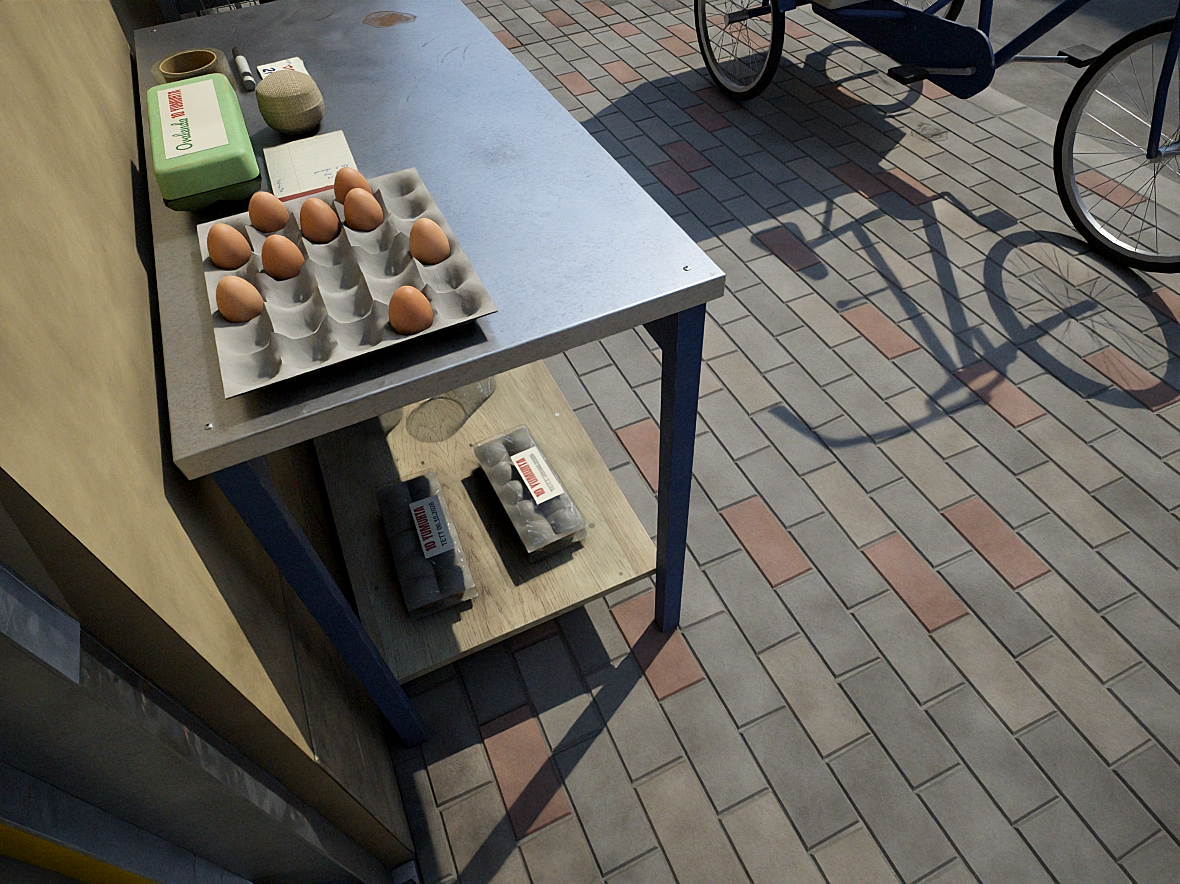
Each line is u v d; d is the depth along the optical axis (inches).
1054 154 79.69
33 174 24.24
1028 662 50.57
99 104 36.83
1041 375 68.26
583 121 105.09
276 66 45.35
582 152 36.83
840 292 77.36
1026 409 65.46
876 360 70.48
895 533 58.02
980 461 61.99
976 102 102.55
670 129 102.21
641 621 54.11
